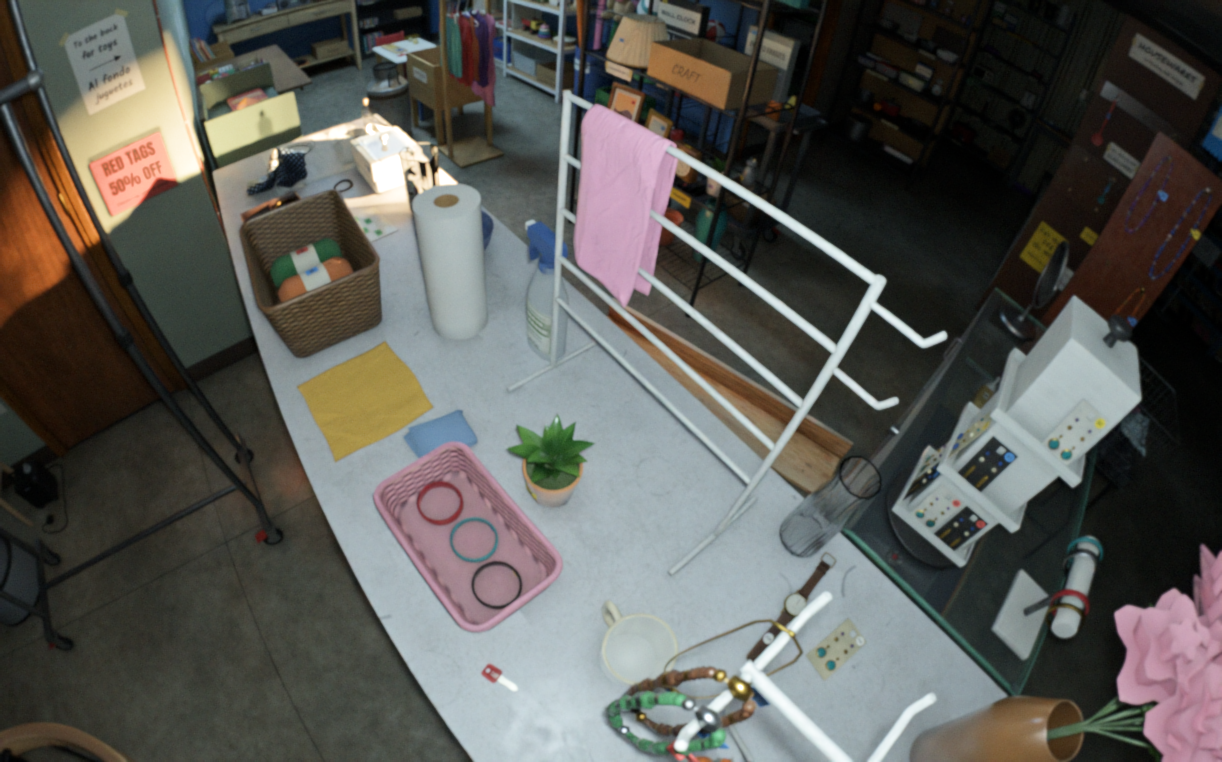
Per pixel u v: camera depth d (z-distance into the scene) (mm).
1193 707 119
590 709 562
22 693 828
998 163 4323
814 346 2350
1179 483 1733
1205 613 169
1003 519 565
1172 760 113
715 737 200
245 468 1530
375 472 783
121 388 1661
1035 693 1142
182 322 1739
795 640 236
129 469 1583
